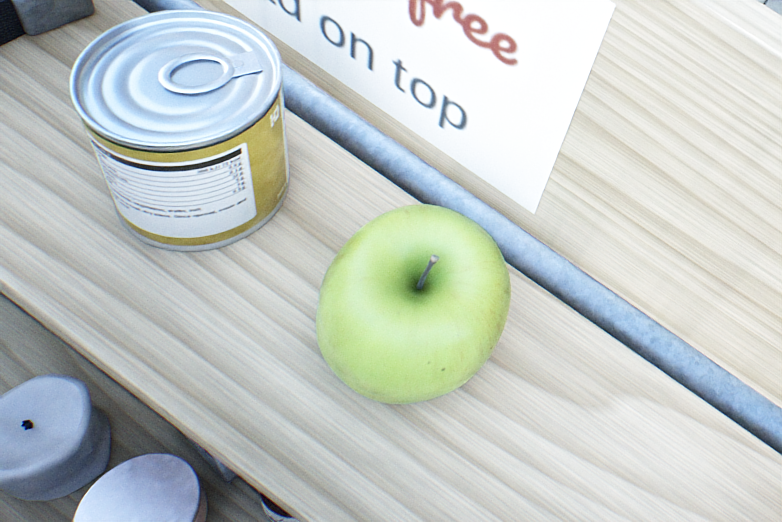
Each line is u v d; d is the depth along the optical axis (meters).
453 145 0.332
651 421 0.331
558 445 0.311
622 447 0.319
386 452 0.288
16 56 0.341
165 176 0.269
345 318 0.258
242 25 0.301
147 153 0.258
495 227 0.760
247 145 0.281
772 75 0.226
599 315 0.743
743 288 0.295
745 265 0.286
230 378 0.286
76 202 0.309
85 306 0.285
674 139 0.263
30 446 0.516
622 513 0.302
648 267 0.317
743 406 0.726
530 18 0.261
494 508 0.288
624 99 0.263
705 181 0.268
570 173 0.304
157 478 0.534
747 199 0.264
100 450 0.569
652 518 0.305
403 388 0.264
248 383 0.287
